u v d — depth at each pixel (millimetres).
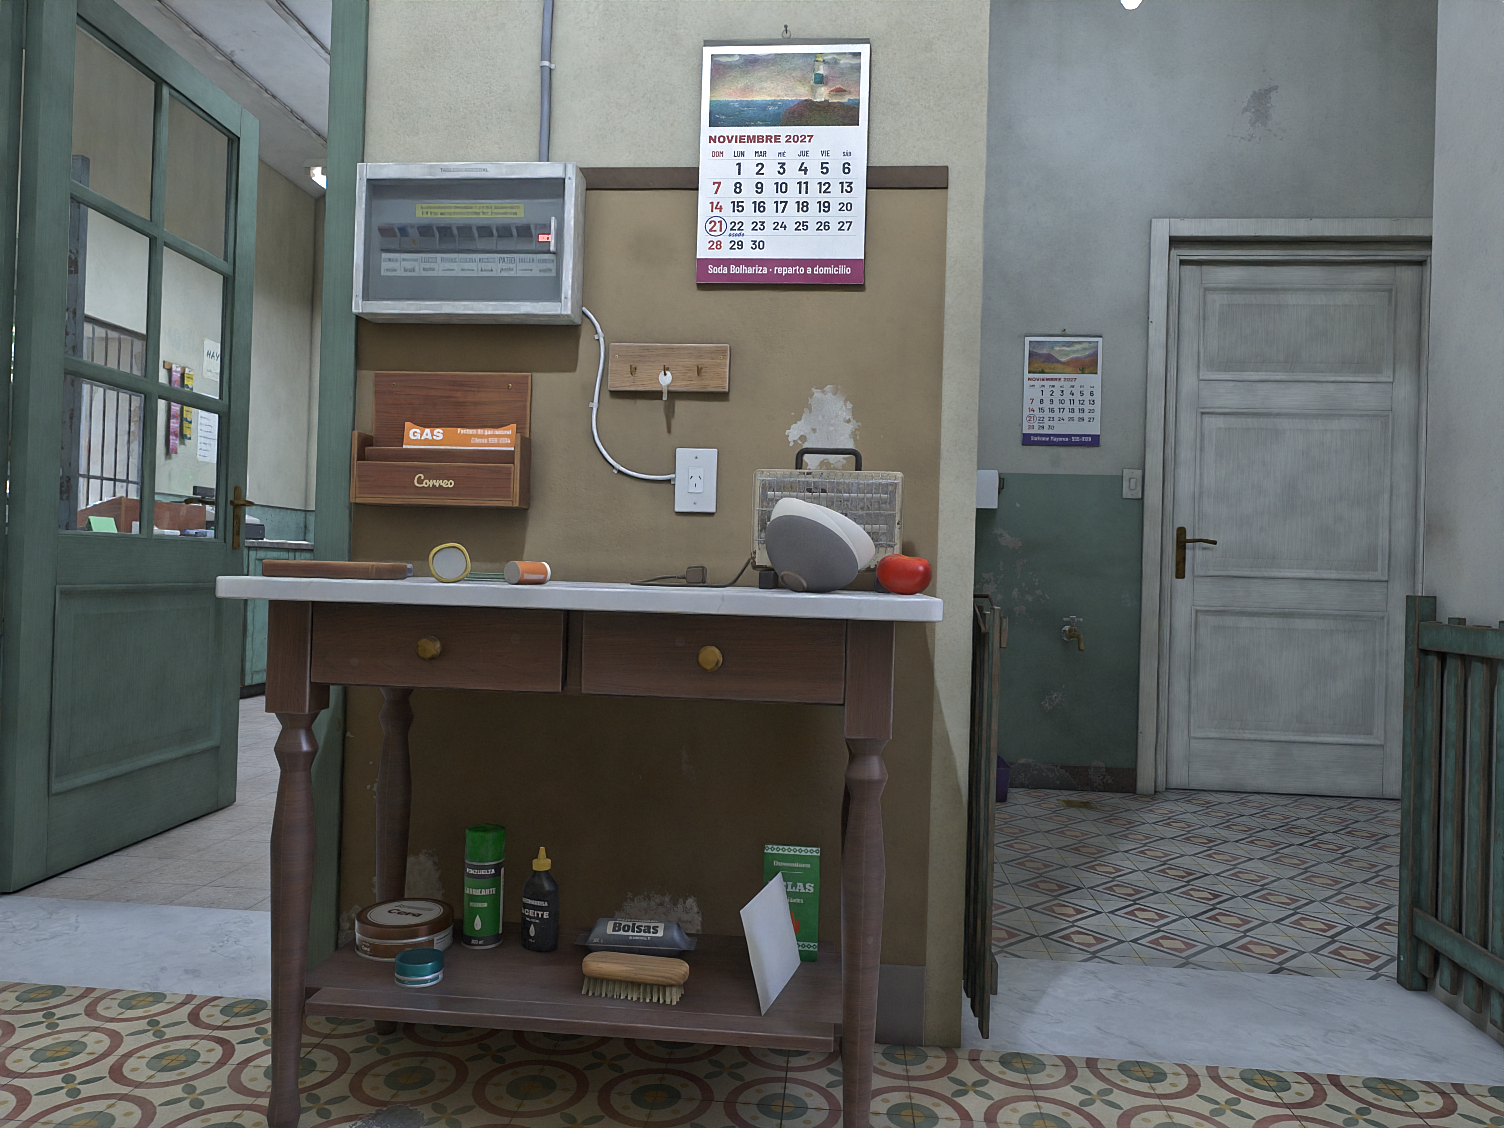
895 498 1639
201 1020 1810
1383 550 4029
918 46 1818
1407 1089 1691
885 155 1821
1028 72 4068
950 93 1812
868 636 1363
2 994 1892
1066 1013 1948
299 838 1441
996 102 4077
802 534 1434
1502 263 1931
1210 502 4092
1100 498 4022
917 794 1801
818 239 1815
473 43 1890
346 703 1895
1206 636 4087
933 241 1810
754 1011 1454
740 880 1827
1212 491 4090
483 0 1889
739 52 1832
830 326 1824
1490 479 1948
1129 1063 1753
